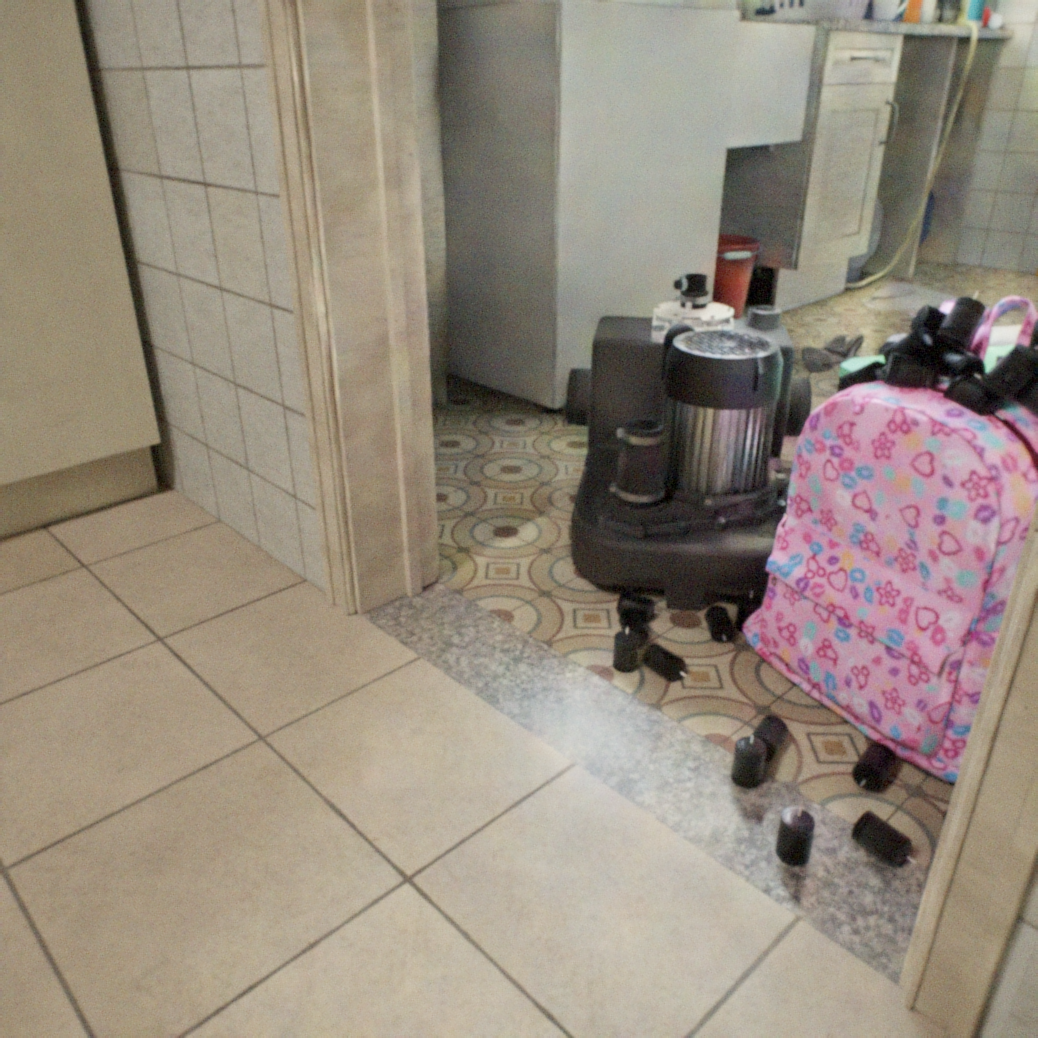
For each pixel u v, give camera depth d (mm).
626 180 2010
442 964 827
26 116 1359
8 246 1399
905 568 1002
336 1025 774
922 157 3371
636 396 1609
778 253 2968
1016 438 912
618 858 937
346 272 1149
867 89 2872
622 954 835
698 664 1244
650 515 1354
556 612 1366
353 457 1254
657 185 2088
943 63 3220
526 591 1422
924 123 3329
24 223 1404
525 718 1142
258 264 1244
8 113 1342
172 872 924
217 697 1184
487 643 1293
